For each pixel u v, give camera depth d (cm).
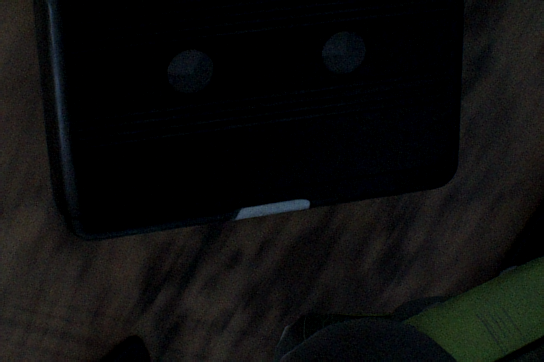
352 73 35.8
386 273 42.6
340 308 42.7
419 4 35.5
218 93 34.9
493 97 40.9
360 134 36.7
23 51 36.0
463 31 39.6
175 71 35.8
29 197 38.0
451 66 36.5
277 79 35.2
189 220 36.4
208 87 34.8
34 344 40.2
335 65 37.0
